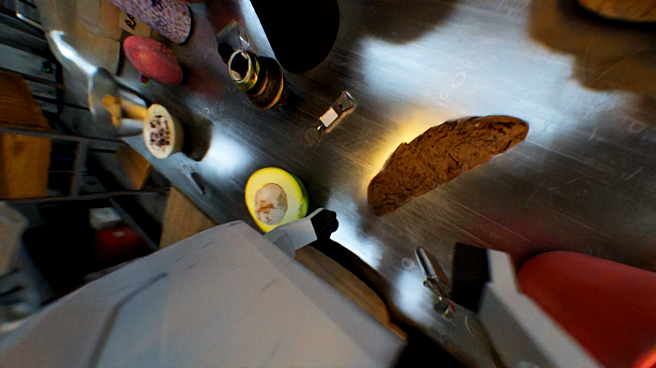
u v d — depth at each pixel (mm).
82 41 354
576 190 144
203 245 83
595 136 136
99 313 53
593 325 97
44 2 339
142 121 337
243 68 181
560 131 143
